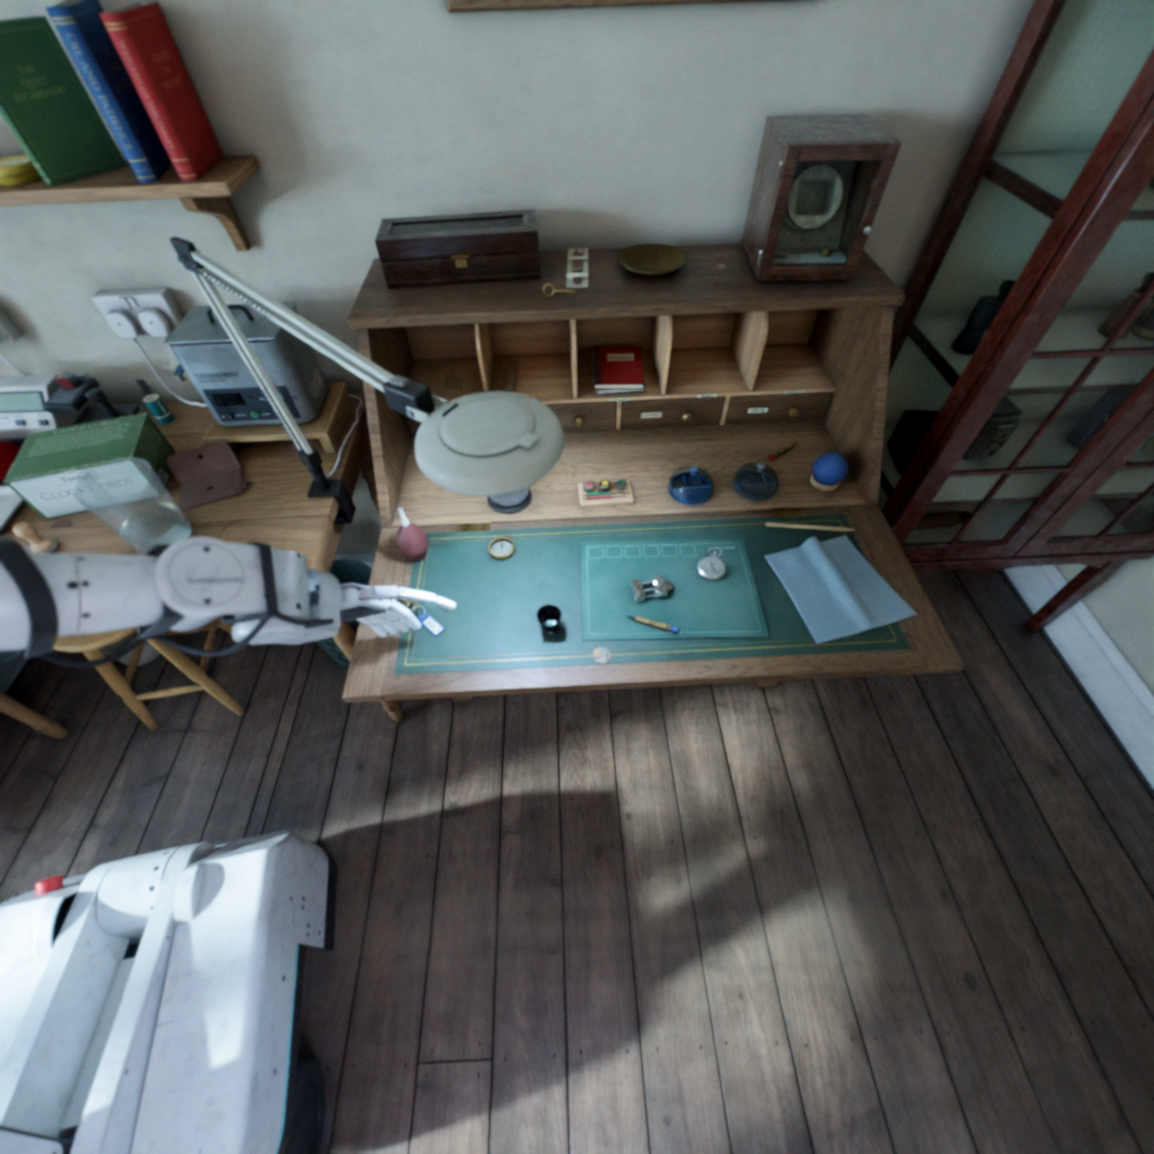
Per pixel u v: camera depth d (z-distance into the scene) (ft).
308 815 4.729
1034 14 2.756
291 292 3.802
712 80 3.019
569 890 4.335
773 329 4.062
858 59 2.976
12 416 3.870
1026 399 4.636
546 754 5.020
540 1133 3.486
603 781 4.859
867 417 3.408
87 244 3.511
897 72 3.025
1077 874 4.325
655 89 3.039
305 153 3.194
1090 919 4.135
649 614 2.957
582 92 3.035
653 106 3.097
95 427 3.577
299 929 3.552
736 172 3.364
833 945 4.071
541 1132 3.488
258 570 1.897
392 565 3.220
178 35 2.786
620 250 3.570
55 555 1.598
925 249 3.678
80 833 4.673
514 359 4.007
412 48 2.865
